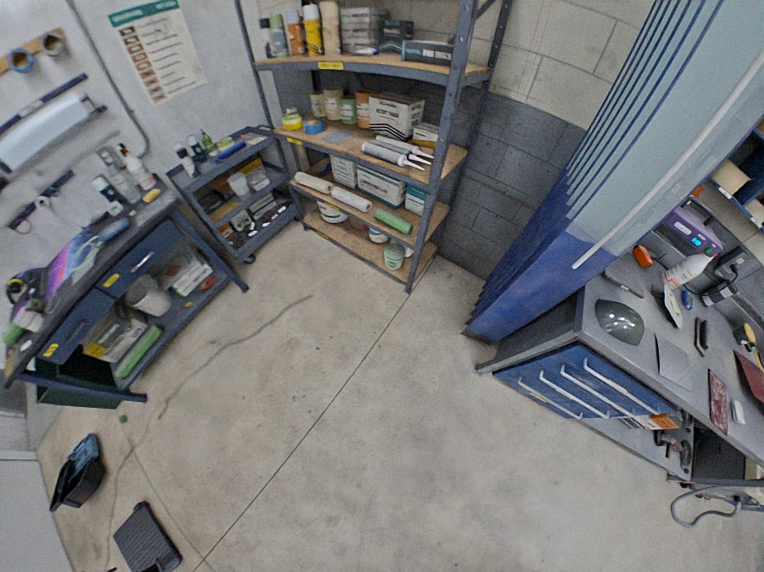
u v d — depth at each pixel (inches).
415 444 41.51
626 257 25.30
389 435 42.57
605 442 37.47
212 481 33.37
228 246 53.88
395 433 42.82
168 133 37.60
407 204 50.33
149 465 31.89
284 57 29.67
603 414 26.65
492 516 31.89
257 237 61.75
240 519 29.77
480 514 32.40
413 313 58.91
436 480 37.13
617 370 20.69
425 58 20.34
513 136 32.73
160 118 34.08
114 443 32.21
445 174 33.44
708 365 15.60
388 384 48.82
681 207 13.76
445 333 55.91
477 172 42.44
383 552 28.55
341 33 27.82
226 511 30.20
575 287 24.26
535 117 28.14
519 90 26.61
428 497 35.15
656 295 22.08
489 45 23.93
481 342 54.51
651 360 17.34
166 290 48.66
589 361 23.17
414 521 32.34
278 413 43.88
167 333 44.48
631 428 32.26
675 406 16.93
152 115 32.17
